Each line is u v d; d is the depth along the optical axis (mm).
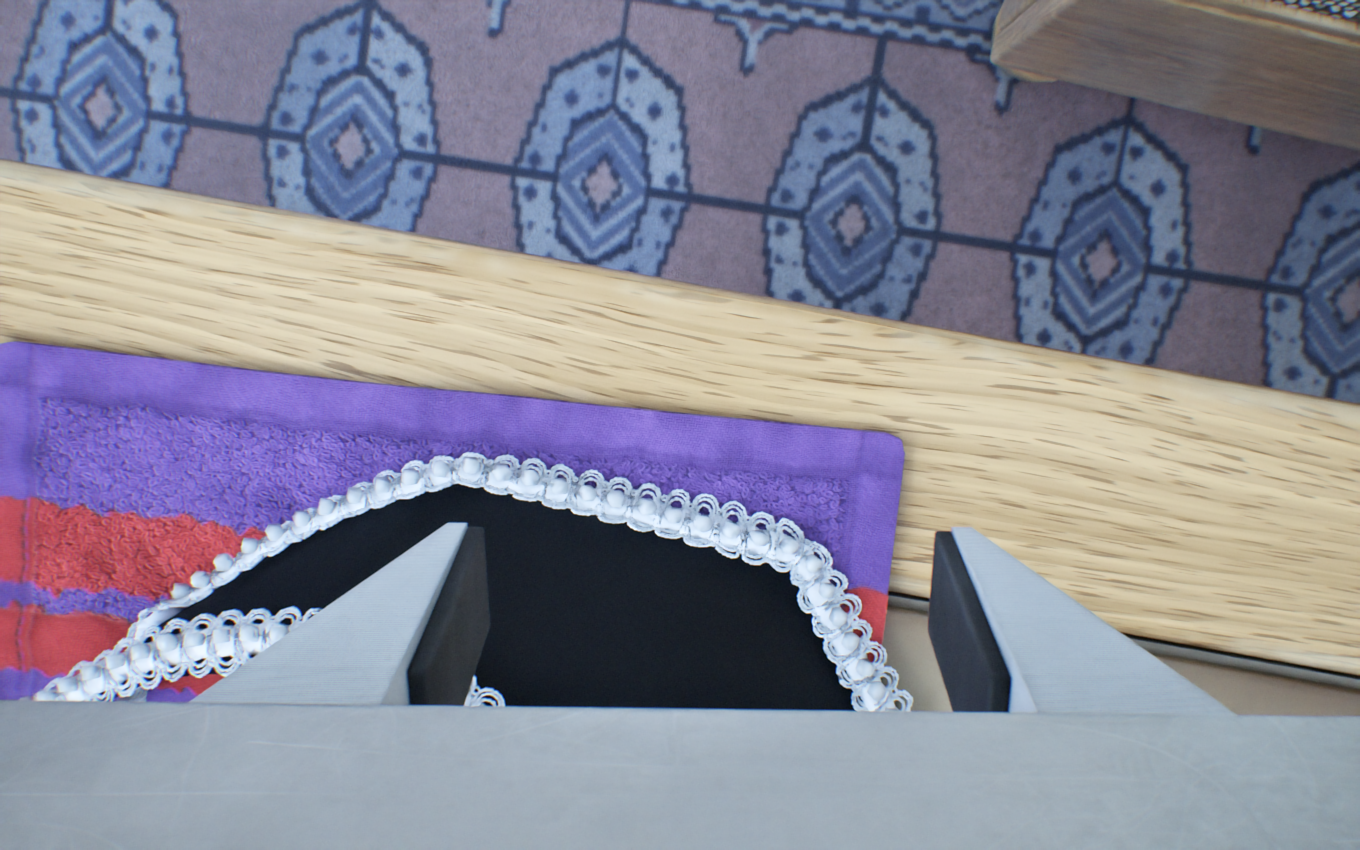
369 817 72
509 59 808
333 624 124
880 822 71
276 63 811
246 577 260
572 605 252
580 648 248
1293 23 507
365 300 268
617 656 248
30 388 267
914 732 80
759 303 269
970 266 818
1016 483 270
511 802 73
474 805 73
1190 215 812
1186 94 666
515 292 267
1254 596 272
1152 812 72
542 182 816
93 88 814
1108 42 600
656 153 813
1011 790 74
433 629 126
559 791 74
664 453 266
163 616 266
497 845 70
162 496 270
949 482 270
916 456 269
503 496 262
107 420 268
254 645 247
